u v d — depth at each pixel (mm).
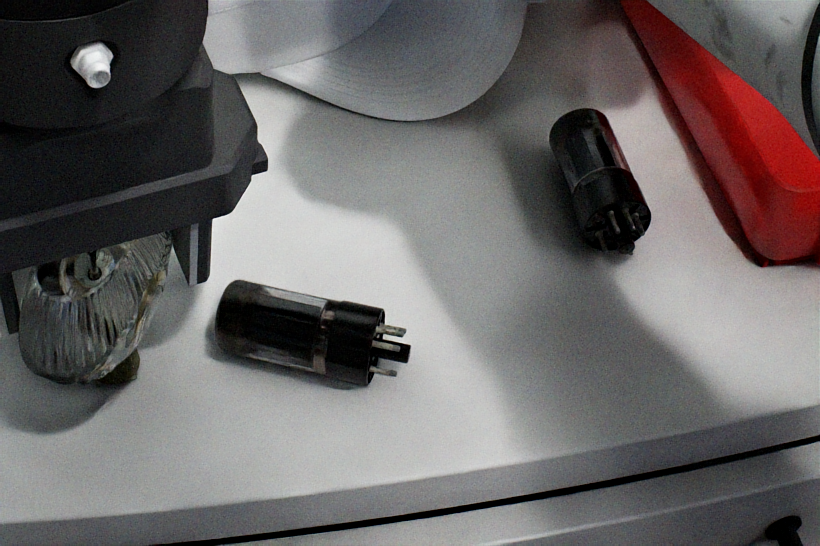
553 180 622
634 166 631
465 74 642
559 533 507
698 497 520
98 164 405
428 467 494
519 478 506
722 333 552
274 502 482
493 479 502
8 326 463
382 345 510
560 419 515
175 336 537
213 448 495
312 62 643
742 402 523
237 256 574
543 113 658
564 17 719
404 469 493
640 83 679
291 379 524
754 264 584
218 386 519
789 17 336
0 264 413
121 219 423
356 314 513
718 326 555
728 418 517
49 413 501
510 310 559
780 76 341
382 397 520
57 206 410
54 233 414
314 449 498
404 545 498
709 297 568
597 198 573
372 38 641
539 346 544
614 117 658
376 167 623
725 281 576
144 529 478
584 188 582
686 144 645
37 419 498
